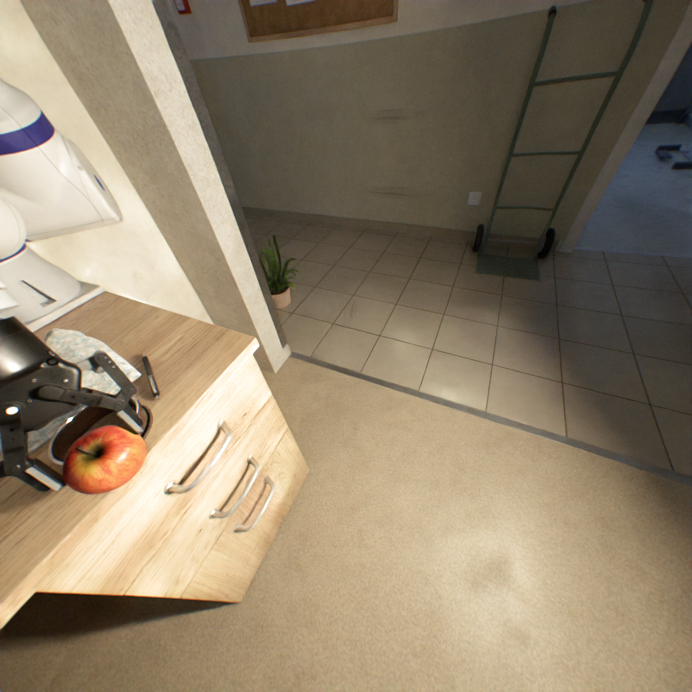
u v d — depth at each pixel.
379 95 1.898
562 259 1.987
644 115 1.513
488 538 0.908
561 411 1.192
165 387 0.493
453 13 1.551
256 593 0.860
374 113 1.975
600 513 0.937
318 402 1.320
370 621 0.799
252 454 0.689
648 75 1.441
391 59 1.761
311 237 2.552
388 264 2.123
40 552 0.337
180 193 0.870
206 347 0.556
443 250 2.206
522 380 1.315
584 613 0.788
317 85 2.011
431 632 0.778
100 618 0.861
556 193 1.855
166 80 0.710
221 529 0.648
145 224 0.999
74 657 0.814
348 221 2.617
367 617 0.805
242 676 0.755
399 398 1.301
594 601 0.802
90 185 0.576
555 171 1.787
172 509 0.501
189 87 0.757
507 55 1.565
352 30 1.754
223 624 0.822
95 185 0.590
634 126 1.547
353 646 0.771
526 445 1.104
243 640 0.797
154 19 0.668
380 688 0.722
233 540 0.706
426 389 1.323
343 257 2.251
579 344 1.439
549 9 1.377
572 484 0.999
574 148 1.690
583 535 0.900
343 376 1.416
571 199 1.846
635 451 1.064
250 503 0.736
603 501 0.960
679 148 3.216
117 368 0.322
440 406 1.255
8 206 0.353
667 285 1.699
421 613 0.803
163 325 0.616
